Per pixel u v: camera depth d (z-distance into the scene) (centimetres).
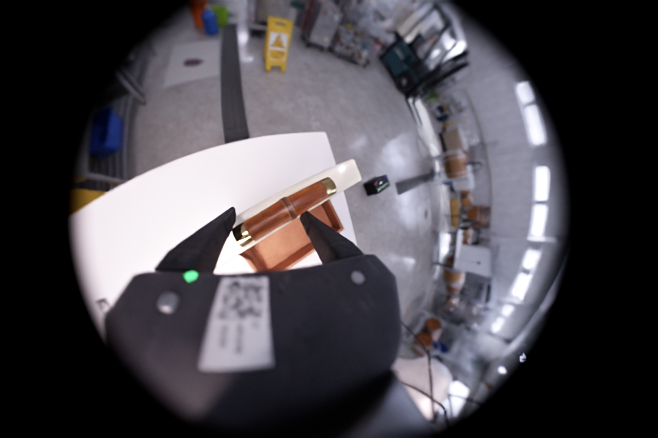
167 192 17.5
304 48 110.8
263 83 93.9
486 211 396.8
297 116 113.6
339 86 138.6
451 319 324.3
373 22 66.8
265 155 28.0
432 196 281.1
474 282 481.8
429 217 267.5
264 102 97.2
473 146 341.7
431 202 275.7
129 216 12.1
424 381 8.9
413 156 226.9
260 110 96.5
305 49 111.7
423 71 169.2
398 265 197.9
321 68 124.9
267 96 97.8
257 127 97.0
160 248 16.5
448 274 266.6
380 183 142.4
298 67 109.7
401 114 218.2
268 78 95.4
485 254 200.9
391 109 198.3
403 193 199.6
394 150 189.6
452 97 419.8
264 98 96.7
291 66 105.5
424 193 249.3
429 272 300.0
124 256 10.7
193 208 20.8
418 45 130.2
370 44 113.0
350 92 147.7
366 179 155.2
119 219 10.4
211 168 22.4
